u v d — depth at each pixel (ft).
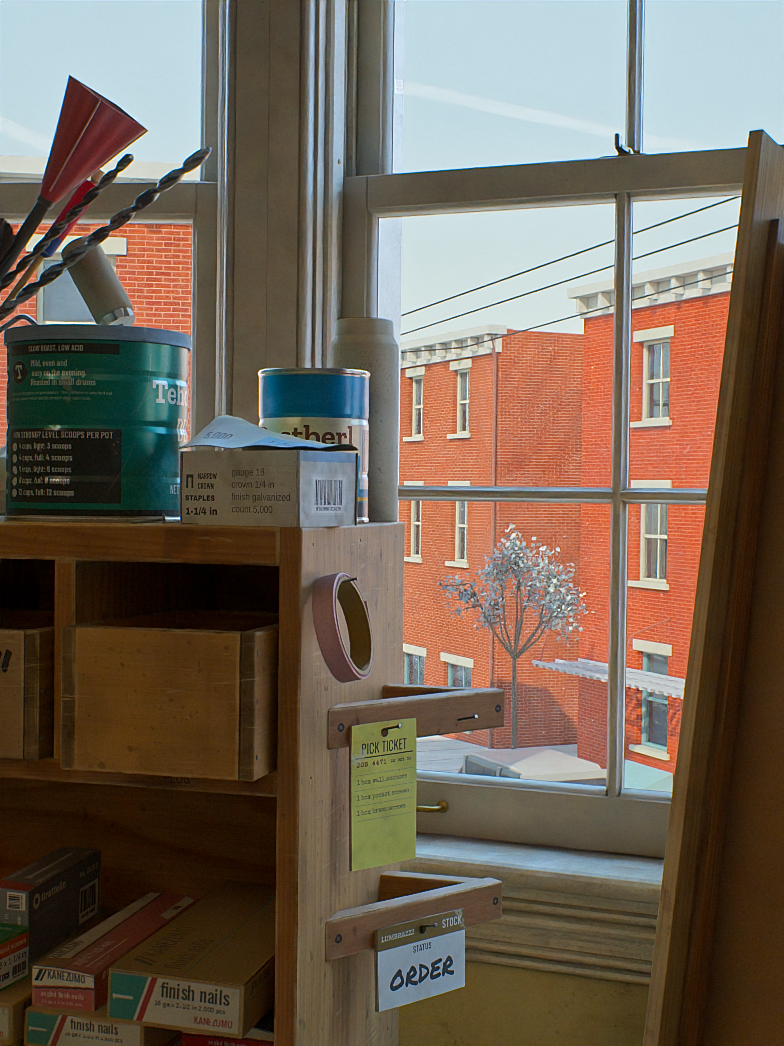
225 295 7.022
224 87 7.074
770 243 6.108
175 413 4.319
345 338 4.754
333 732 4.165
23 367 4.219
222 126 7.150
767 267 6.093
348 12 7.255
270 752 3.959
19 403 4.234
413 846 4.351
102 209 7.322
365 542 4.464
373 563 4.546
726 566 5.883
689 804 5.678
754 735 5.850
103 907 5.112
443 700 4.439
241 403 7.029
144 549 4.047
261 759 3.892
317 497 4.049
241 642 3.844
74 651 3.963
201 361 7.299
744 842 5.784
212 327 7.293
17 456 4.243
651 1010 5.563
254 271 7.014
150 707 3.910
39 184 7.342
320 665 4.084
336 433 4.449
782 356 6.116
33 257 4.746
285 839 3.944
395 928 4.309
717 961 5.750
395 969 4.310
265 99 6.997
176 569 4.753
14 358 4.256
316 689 4.055
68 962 4.220
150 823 5.125
